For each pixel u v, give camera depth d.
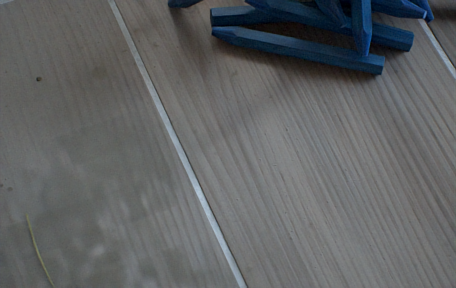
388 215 0.655
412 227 0.651
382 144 0.681
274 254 0.638
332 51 0.701
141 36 0.716
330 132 0.684
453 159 0.678
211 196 0.656
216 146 0.675
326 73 0.708
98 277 0.624
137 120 0.682
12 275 0.623
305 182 0.664
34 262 0.627
